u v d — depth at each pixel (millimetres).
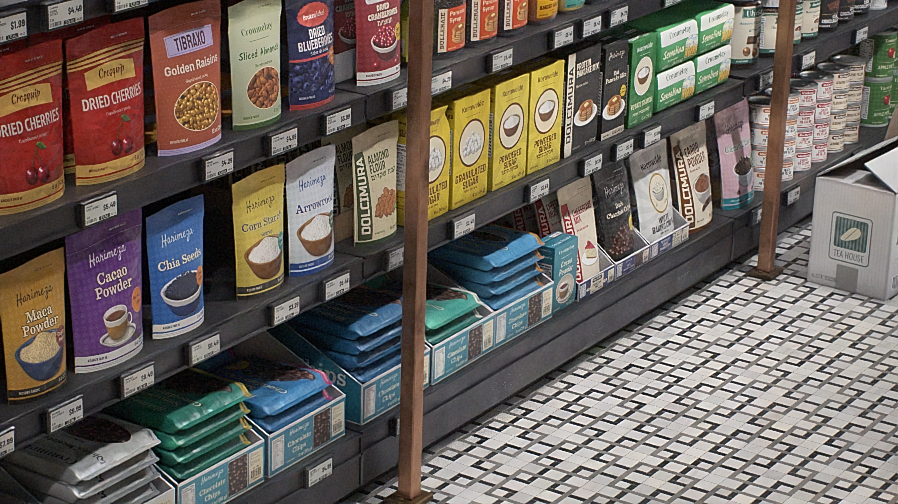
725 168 4511
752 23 4411
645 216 4235
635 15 3928
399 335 3552
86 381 2858
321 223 3262
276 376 3368
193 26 2940
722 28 4288
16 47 2748
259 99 3061
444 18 3430
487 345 3753
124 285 2909
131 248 2924
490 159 3644
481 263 3761
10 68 2667
